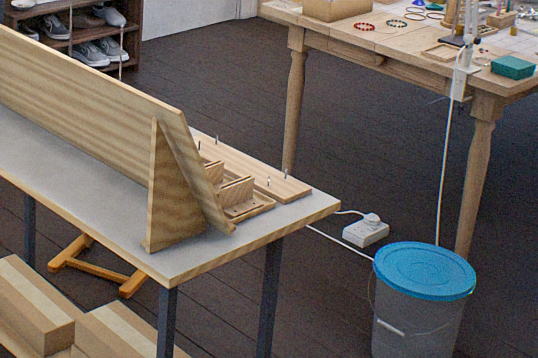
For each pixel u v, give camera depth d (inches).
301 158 159.00
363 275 127.37
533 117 178.55
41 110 90.45
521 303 122.78
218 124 170.30
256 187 84.01
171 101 179.08
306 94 184.72
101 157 86.50
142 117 73.46
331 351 112.26
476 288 125.55
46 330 95.11
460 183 152.85
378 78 194.02
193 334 114.24
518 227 140.67
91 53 187.66
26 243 112.65
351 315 119.00
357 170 155.72
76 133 87.30
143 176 81.68
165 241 74.65
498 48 122.62
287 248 132.89
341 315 118.92
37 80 85.77
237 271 127.13
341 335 115.19
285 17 133.71
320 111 177.37
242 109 176.88
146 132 74.82
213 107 177.24
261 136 166.36
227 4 222.40
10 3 175.52
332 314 119.05
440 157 161.32
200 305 119.70
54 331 95.48
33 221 111.72
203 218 76.86
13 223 136.31
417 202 146.52
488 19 129.78
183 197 74.51
